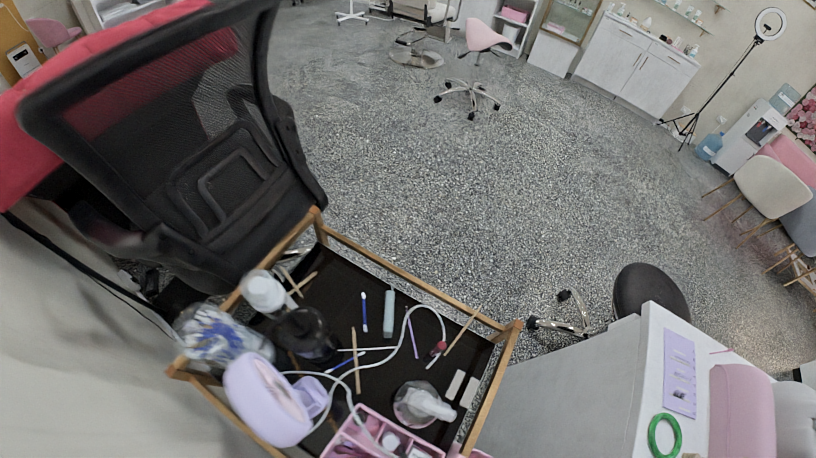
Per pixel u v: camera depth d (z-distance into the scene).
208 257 0.502
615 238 1.567
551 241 1.474
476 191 1.596
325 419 0.385
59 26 1.566
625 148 2.220
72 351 0.324
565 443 0.456
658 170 2.139
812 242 1.240
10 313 0.233
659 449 0.305
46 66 0.287
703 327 1.299
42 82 0.274
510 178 1.704
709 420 0.330
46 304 0.343
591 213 1.652
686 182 2.147
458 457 0.303
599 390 0.458
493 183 1.655
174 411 0.276
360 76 2.178
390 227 1.376
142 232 0.415
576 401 0.506
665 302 0.738
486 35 1.599
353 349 0.448
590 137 2.191
